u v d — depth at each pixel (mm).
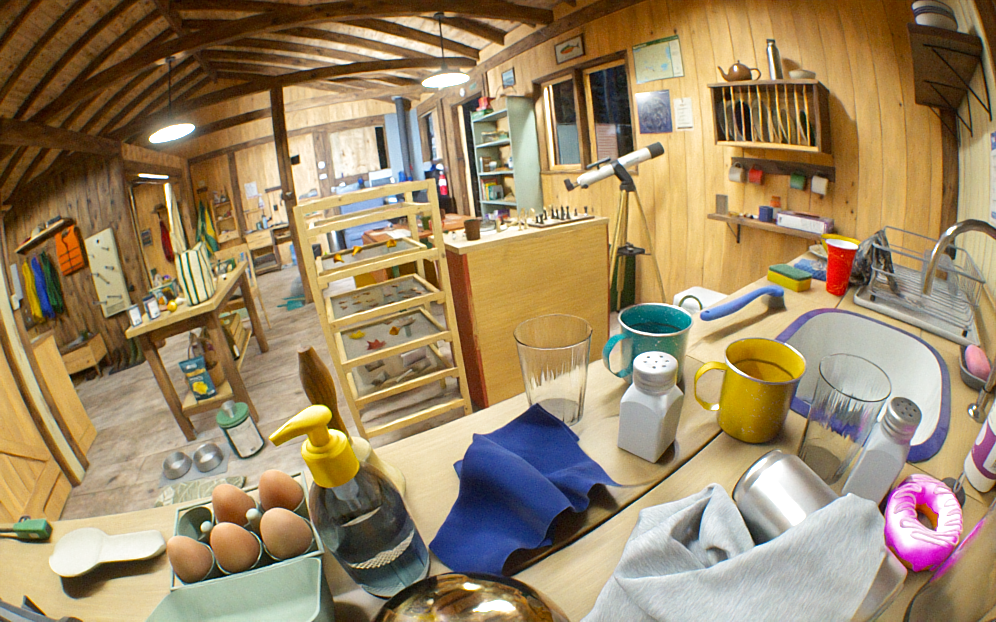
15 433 564
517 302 1711
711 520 209
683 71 1859
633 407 313
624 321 456
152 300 1369
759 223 1577
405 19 3174
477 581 183
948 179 668
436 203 1404
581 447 352
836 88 1078
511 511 273
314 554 211
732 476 275
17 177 1379
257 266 5641
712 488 245
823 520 142
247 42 3345
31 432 727
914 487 141
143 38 2046
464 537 262
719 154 1880
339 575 224
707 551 200
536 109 3305
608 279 1951
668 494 276
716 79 1692
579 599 200
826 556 126
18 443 561
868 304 495
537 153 3483
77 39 1020
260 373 2413
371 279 3452
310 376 255
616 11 2078
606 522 263
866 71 881
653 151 2057
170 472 1295
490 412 423
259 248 5894
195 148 4728
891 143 921
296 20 1767
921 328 382
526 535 257
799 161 1438
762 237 1793
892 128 885
